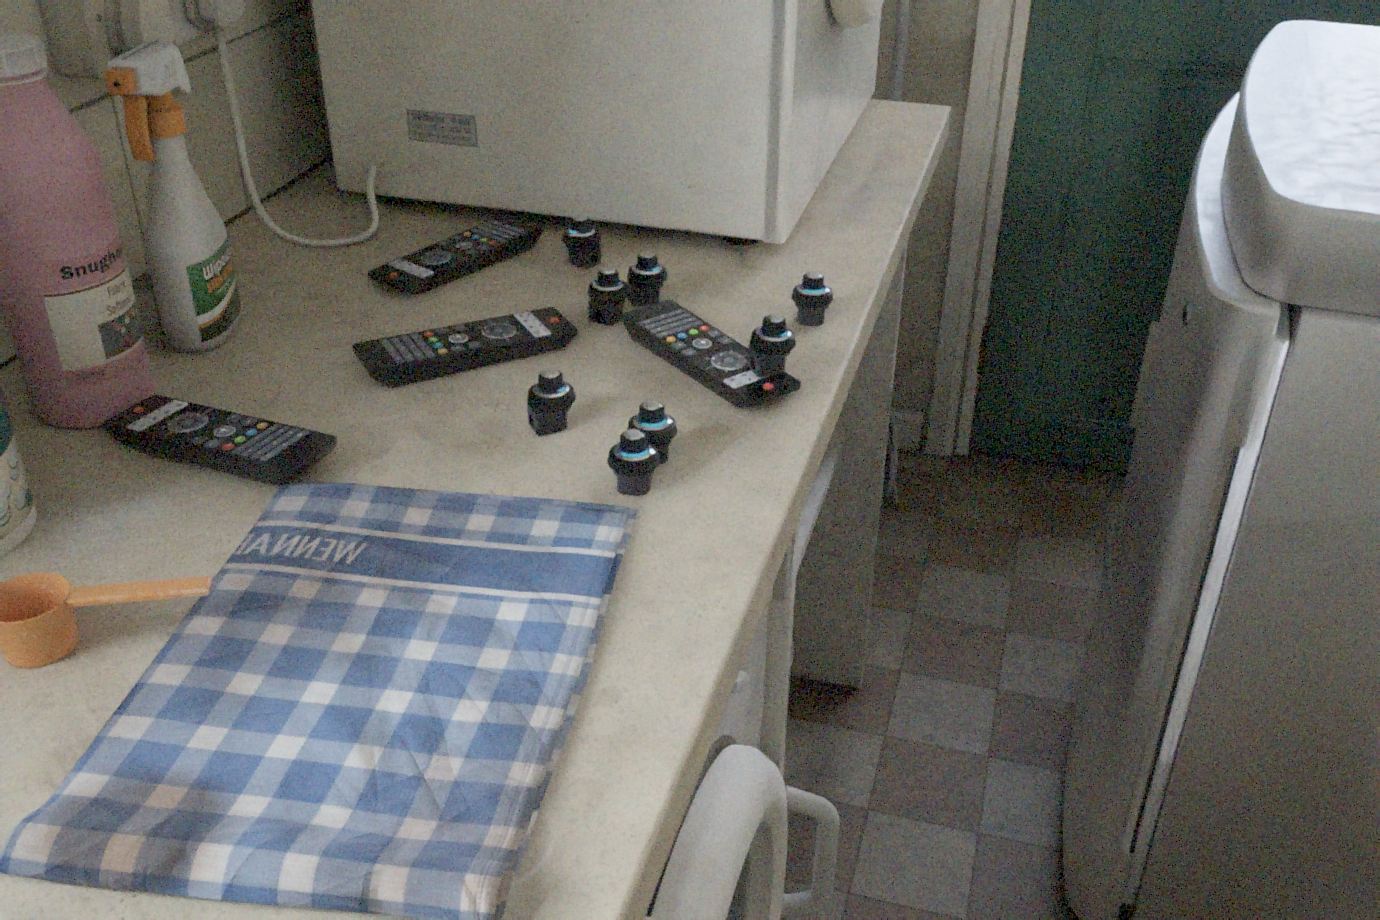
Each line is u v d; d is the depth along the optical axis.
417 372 0.977
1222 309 1.205
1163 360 1.421
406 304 1.100
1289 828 1.443
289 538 0.803
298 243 1.190
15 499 0.795
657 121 1.150
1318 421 1.208
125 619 0.745
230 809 0.616
